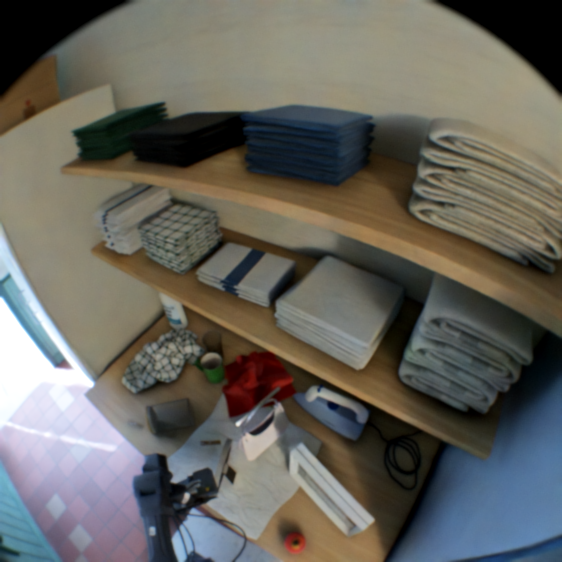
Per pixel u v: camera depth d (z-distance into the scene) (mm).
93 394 1168
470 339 427
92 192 879
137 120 606
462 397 521
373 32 341
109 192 940
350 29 356
